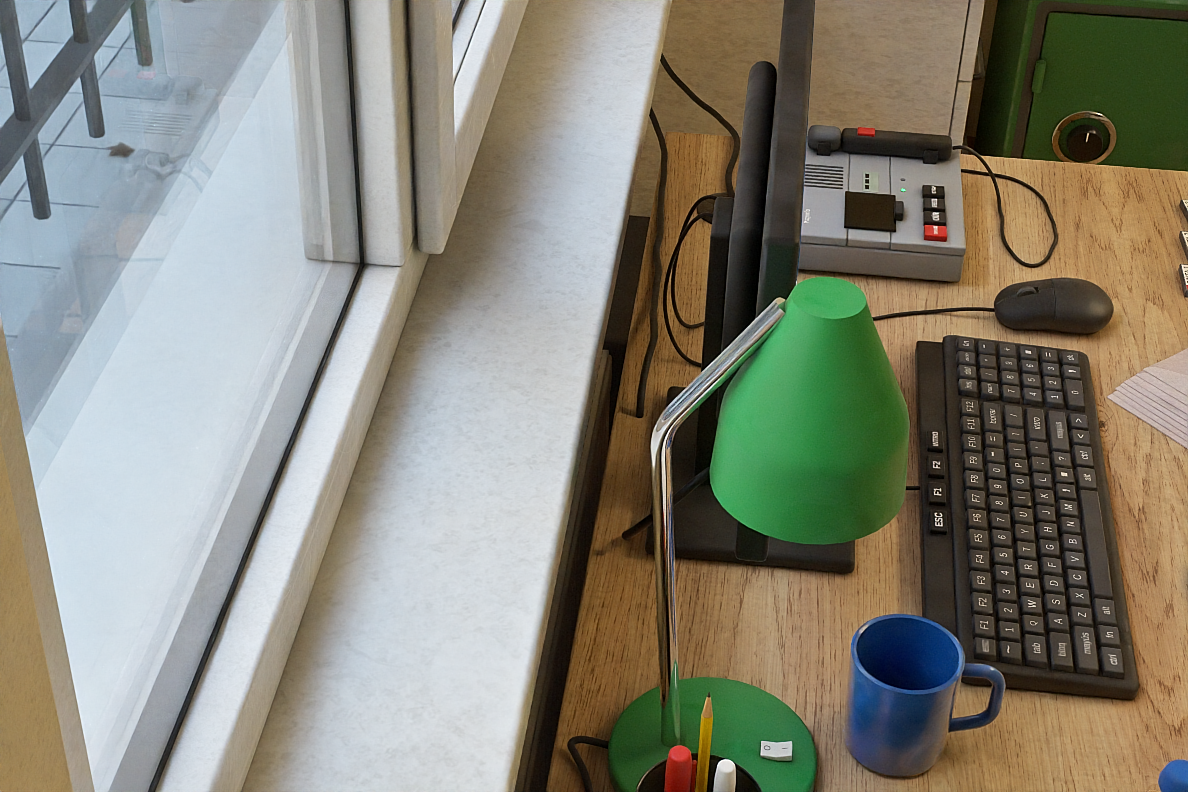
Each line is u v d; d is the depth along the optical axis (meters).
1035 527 1.564
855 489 1.139
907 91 2.480
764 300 1.244
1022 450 1.635
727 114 2.530
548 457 1.298
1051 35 2.918
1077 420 1.676
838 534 1.155
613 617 1.490
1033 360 1.748
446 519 1.243
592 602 1.503
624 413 1.701
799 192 1.266
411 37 1.321
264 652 1.076
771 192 1.264
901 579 1.534
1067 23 2.903
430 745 1.085
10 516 0.643
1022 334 1.815
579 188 1.585
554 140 1.648
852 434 1.125
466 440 1.310
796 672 1.447
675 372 1.753
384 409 1.336
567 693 1.423
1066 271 1.906
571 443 1.311
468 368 1.378
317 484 1.191
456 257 1.496
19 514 0.691
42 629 0.724
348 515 1.244
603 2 1.871
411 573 1.201
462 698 1.115
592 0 1.874
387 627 1.161
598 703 1.416
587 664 1.448
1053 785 1.363
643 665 1.449
